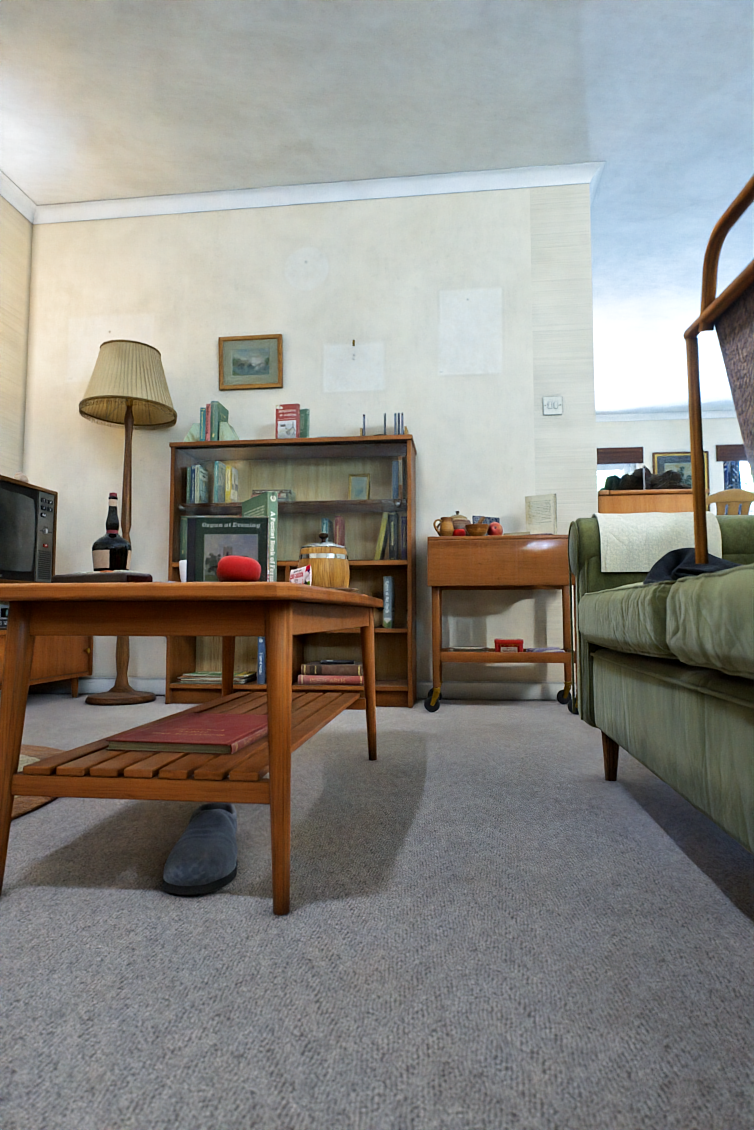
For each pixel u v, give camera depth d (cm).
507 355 313.3
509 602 304.9
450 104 274.1
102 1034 61.3
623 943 78.2
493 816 127.6
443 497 311.9
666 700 95.2
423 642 308.1
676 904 88.7
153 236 339.0
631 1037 60.8
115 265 340.3
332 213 328.7
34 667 276.4
